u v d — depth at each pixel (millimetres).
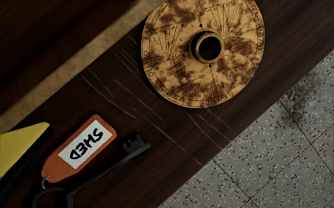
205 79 279
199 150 301
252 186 1439
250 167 1406
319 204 1584
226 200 1423
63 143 260
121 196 293
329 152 1503
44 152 262
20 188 265
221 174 1376
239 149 1363
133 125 276
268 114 1352
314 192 1551
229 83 286
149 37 256
